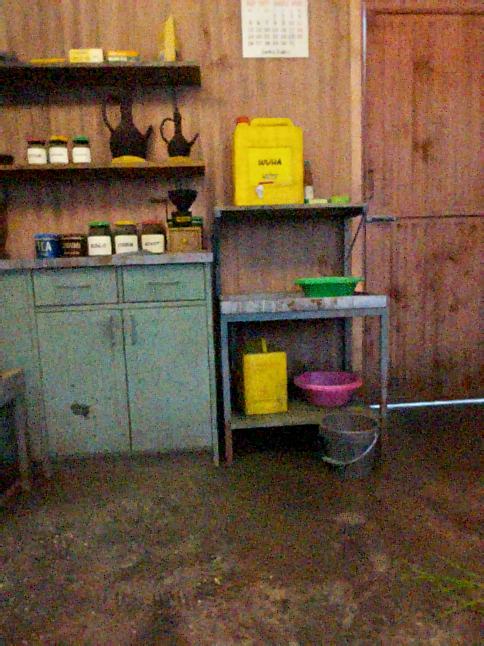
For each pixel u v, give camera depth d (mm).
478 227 2355
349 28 2108
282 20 2079
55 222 2123
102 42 2041
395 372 2417
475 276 2388
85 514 1452
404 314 2390
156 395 1717
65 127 2075
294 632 951
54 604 1058
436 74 2252
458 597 1033
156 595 1076
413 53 2228
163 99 2093
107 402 1706
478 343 2431
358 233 2223
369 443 1589
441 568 1133
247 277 2219
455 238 2365
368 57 2194
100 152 2100
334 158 2174
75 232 2130
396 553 1199
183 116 2105
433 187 2323
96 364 1686
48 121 2066
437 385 2444
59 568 1188
